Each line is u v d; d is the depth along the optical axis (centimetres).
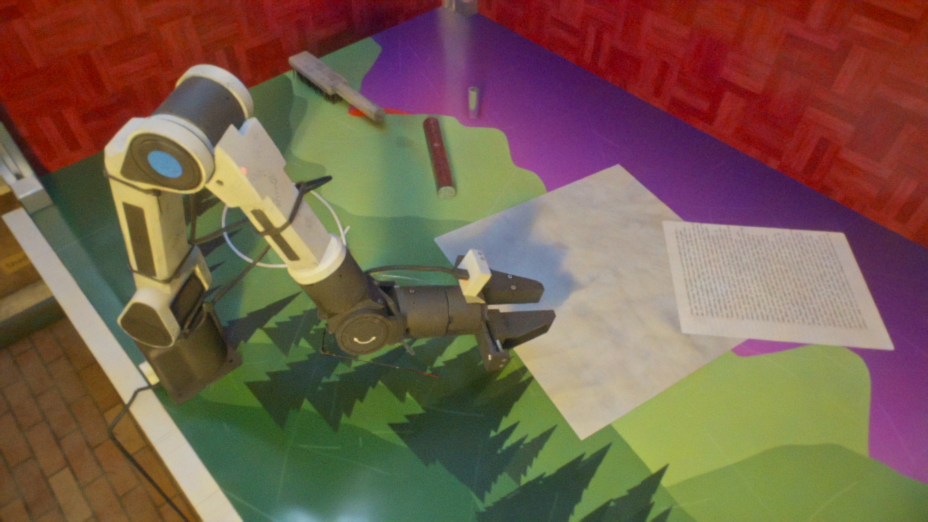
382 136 112.9
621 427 76.3
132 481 144.5
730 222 100.1
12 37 90.7
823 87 95.9
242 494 70.2
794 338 85.4
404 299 66.5
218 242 95.2
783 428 76.7
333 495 70.2
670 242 96.7
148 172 50.0
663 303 88.9
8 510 139.8
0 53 90.7
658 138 114.0
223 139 49.6
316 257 58.8
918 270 94.1
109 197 101.2
